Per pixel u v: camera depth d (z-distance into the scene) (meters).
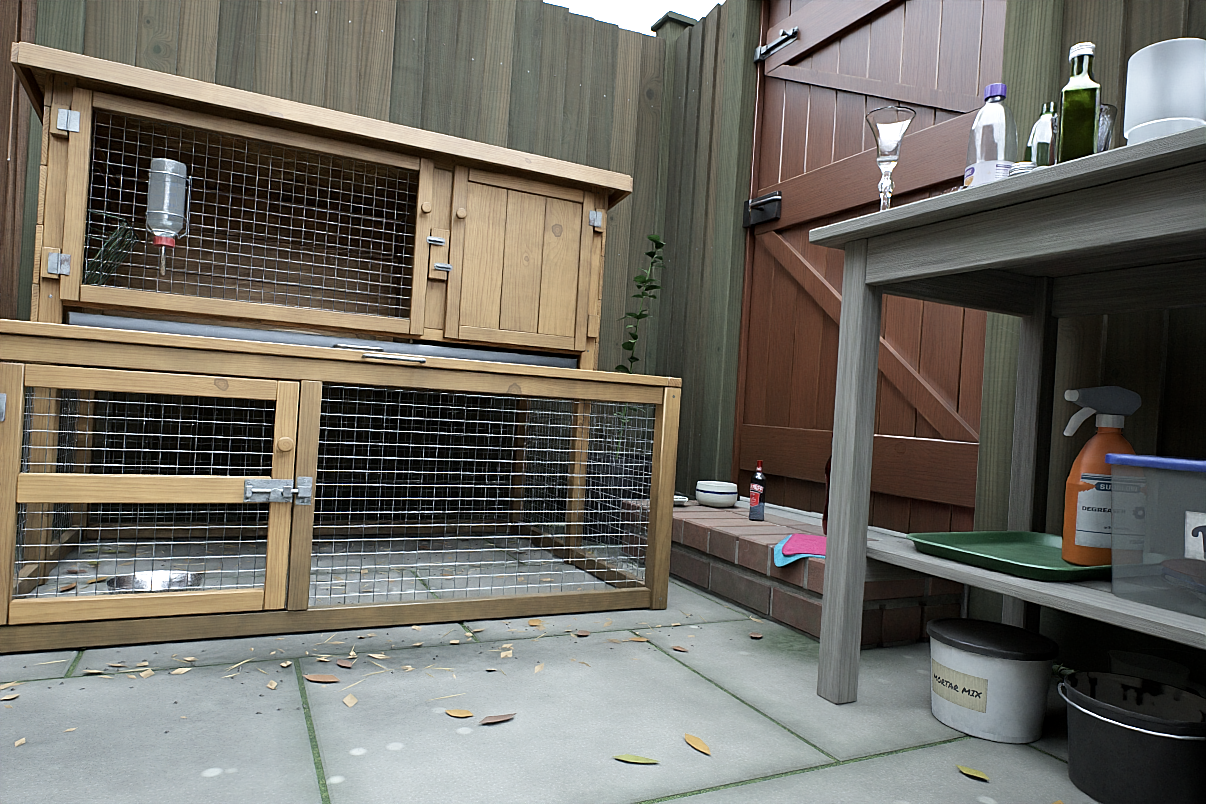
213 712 0.967
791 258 2.149
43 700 0.970
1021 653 1.012
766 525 1.856
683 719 1.038
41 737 0.872
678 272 2.644
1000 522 1.455
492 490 2.520
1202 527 0.804
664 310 2.713
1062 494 1.376
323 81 2.252
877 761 0.948
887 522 1.807
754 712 1.078
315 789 0.797
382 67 2.330
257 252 2.086
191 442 2.135
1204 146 0.705
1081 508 1.060
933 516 1.690
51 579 1.538
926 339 1.735
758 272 2.317
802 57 2.189
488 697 1.071
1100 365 1.321
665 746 0.951
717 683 1.189
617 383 1.549
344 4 2.279
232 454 2.181
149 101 1.548
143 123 1.682
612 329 2.709
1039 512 1.324
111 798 0.755
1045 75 1.427
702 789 0.853
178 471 2.019
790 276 2.181
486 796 0.804
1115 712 0.857
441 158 1.817
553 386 1.486
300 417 1.277
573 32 2.616
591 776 0.861
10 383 1.101
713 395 2.356
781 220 2.198
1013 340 1.453
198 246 2.022
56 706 0.955
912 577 1.199
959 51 1.700
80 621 1.157
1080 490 1.063
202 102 1.536
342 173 1.937
